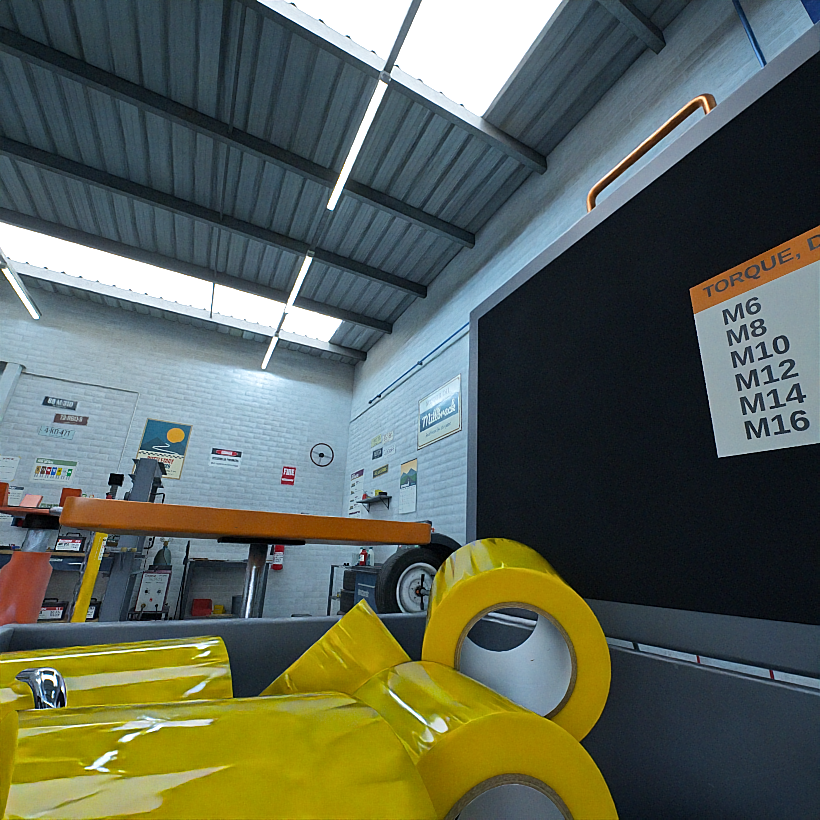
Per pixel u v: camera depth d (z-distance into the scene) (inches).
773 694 9.27
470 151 139.83
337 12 104.22
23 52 108.69
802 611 9.53
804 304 10.82
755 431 11.21
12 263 199.19
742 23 84.24
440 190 155.31
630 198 17.12
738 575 10.83
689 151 15.06
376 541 26.75
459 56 113.60
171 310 228.86
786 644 9.69
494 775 6.78
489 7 103.21
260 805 3.70
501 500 20.16
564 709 10.77
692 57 96.14
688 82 95.95
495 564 11.73
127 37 110.19
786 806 8.68
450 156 141.84
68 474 205.17
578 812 7.10
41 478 199.65
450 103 123.12
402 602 120.77
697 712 10.53
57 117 131.74
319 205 163.73
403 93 117.15
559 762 7.25
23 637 12.68
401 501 189.96
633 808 11.43
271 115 131.08
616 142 113.05
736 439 11.59
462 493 148.14
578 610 11.01
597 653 10.86
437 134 134.48
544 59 112.85
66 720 3.86
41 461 201.53
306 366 284.29
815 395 10.20
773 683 9.32
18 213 170.13
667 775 10.85
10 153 137.78
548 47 110.17
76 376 219.00
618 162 111.10
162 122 132.79
